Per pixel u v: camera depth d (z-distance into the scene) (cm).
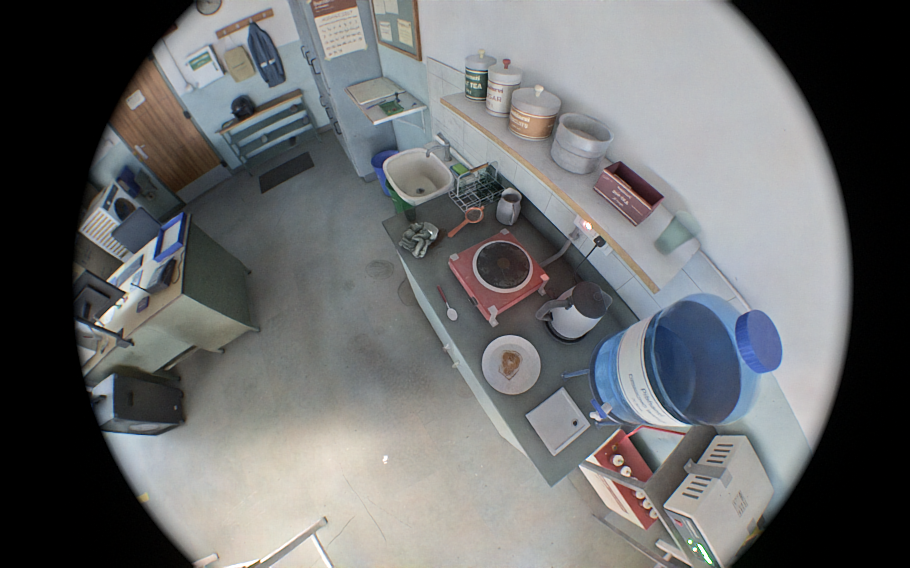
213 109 183.7
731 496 35.7
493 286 79.7
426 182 139.6
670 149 42.0
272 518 104.3
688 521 36.4
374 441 133.6
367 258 193.6
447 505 117.5
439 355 159.6
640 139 46.9
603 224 46.1
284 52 187.0
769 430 38.1
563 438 64.9
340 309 173.2
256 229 210.0
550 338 79.8
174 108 151.8
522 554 102.7
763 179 27.9
